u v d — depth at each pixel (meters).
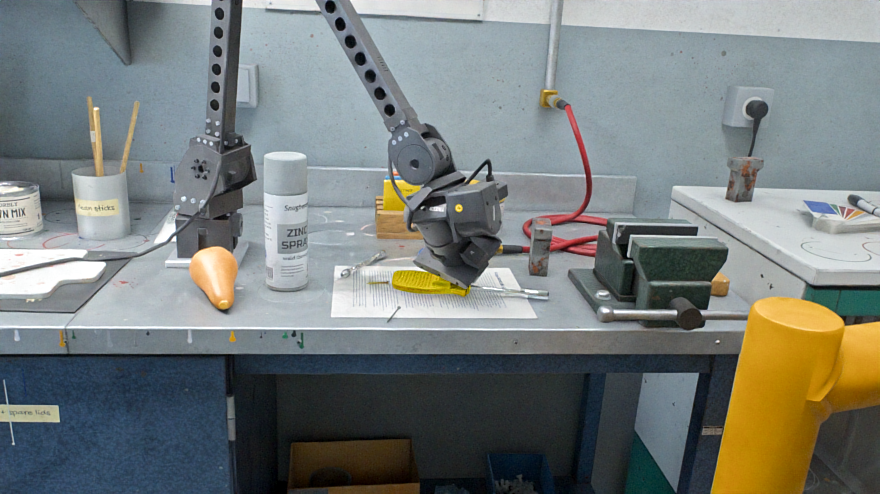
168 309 1.008
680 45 1.558
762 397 0.659
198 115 1.498
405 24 1.484
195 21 1.440
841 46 1.597
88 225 1.257
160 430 1.025
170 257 1.170
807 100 1.629
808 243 1.206
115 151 1.504
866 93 1.638
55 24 1.414
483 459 1.845
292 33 1.466
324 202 1.555
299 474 1.695
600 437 1.862
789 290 1.154
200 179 1.126
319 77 1.500
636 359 1.109
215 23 1.065
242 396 1.136
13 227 1.237
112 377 0.991
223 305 0.995
